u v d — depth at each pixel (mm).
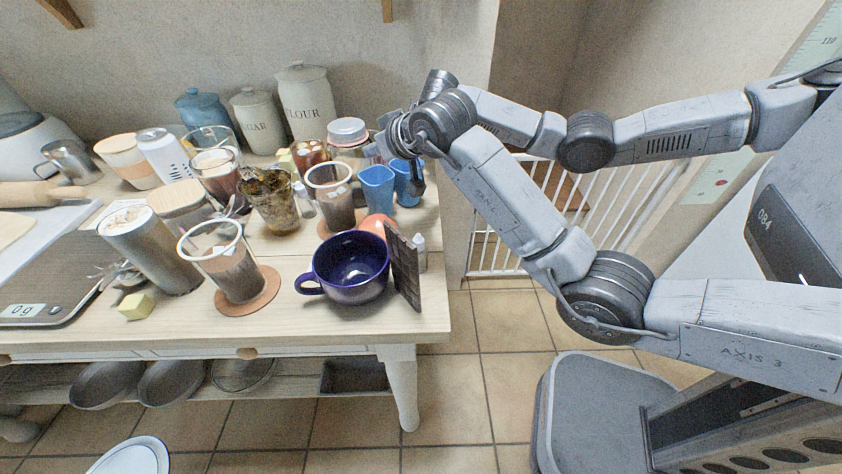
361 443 1104
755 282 291
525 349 1344
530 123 579
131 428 1150
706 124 480
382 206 615
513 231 388
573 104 1901
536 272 400
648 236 1310
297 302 504
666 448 791
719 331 282
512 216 371
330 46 773
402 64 806
